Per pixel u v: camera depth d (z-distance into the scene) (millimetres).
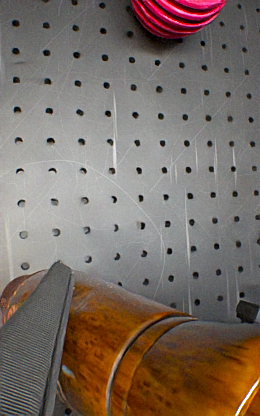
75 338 53
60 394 56
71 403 51
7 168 252
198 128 308
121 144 283
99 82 279
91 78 277
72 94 271
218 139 314
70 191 267
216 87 316
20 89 258
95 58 278
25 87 259
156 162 292
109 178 278
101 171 276
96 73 278
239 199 319
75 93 272
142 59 292
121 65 286
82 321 55
